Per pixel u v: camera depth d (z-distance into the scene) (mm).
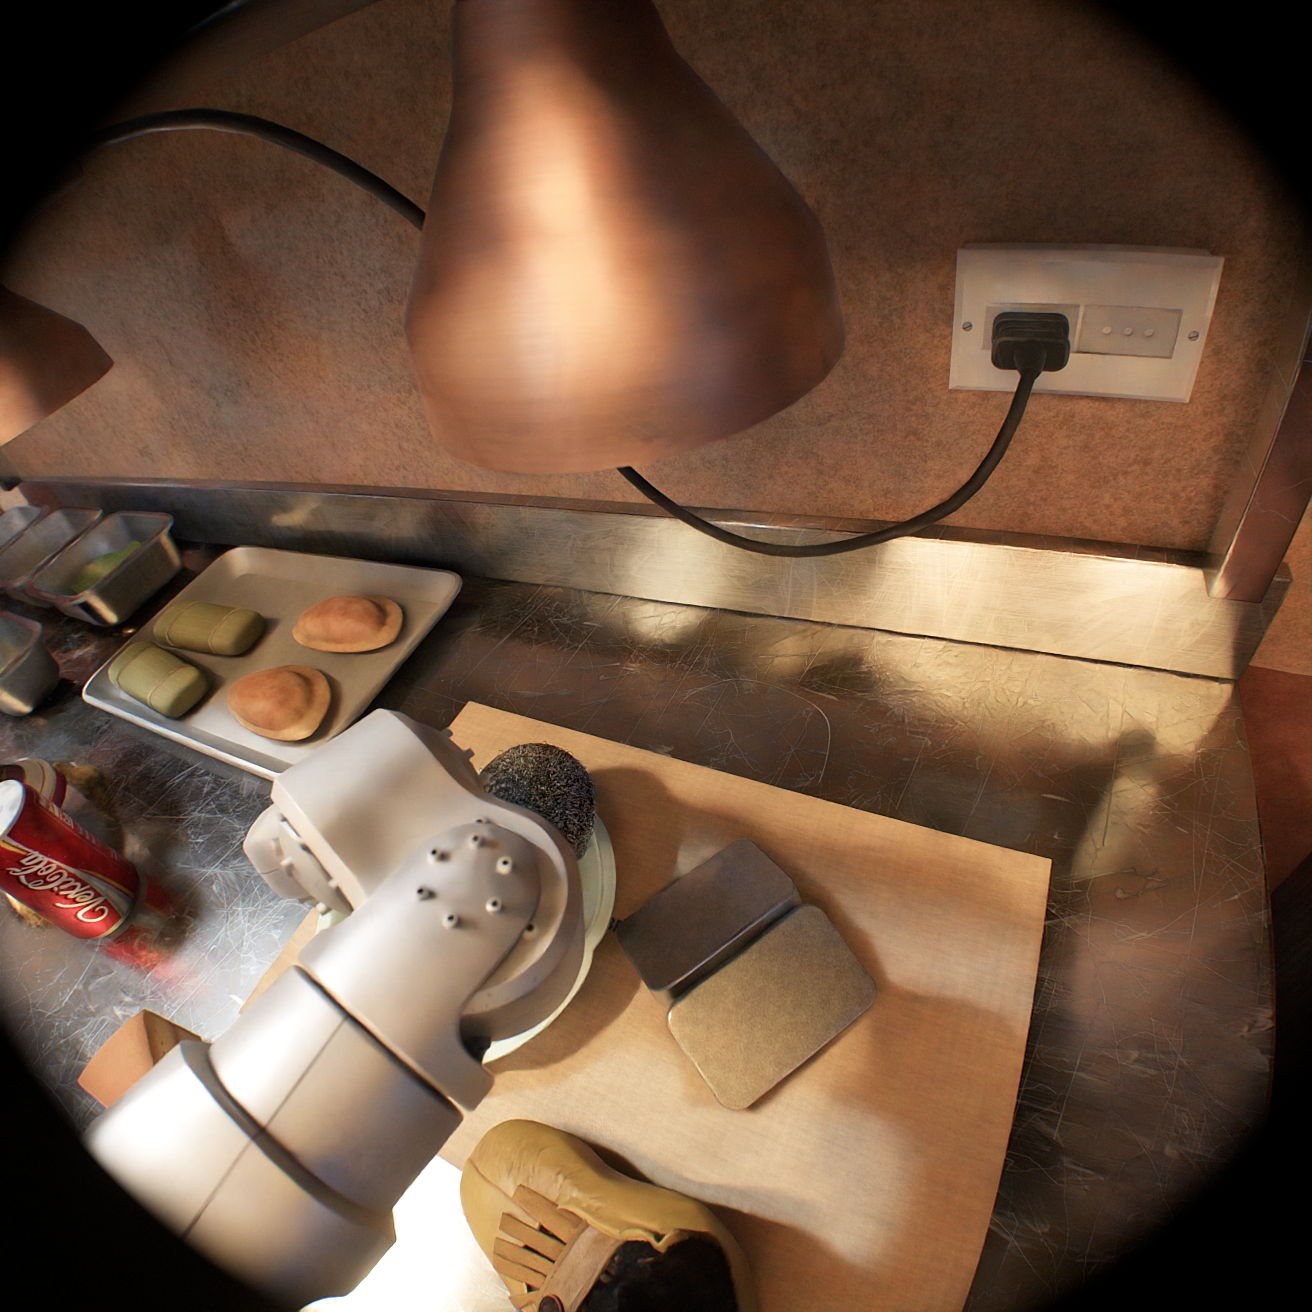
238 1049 133
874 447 415
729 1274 193
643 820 418
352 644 582
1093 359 306
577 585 594
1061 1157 259
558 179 145
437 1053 141
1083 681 432
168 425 694
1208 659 403
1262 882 318
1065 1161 257
